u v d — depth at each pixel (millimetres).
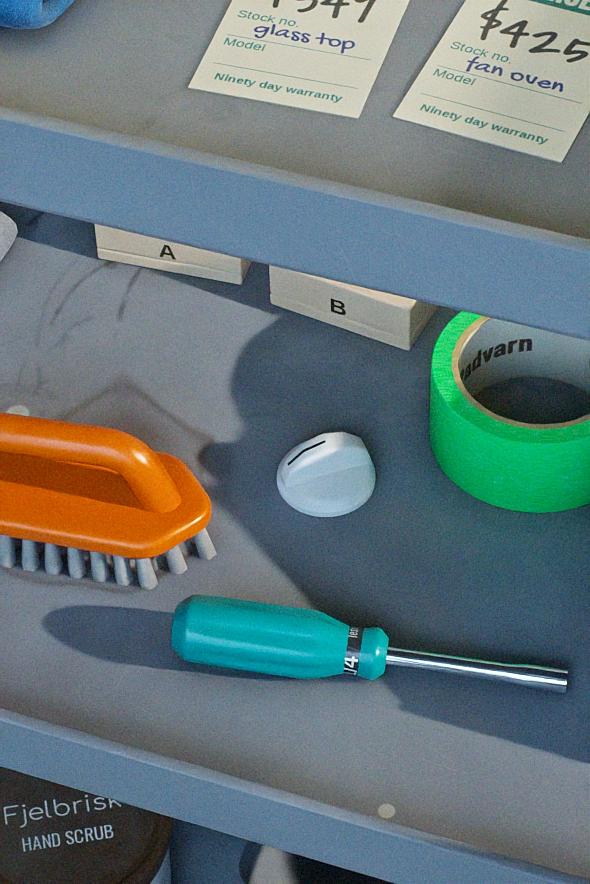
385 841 1065
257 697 1134
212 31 893
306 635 1123
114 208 844
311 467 1200
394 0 901
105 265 1320
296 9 899
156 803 1107
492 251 798
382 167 844
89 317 1295
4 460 1186
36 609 1170
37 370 1272
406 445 1232
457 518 1201
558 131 853
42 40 892
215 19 898
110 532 1155
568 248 786
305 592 1173
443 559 1184
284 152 850
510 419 1242
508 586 1173
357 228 811
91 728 1125
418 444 1232
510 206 830
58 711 1132
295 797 1072
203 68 879
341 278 831
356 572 1180
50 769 1118
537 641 1151
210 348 1279
